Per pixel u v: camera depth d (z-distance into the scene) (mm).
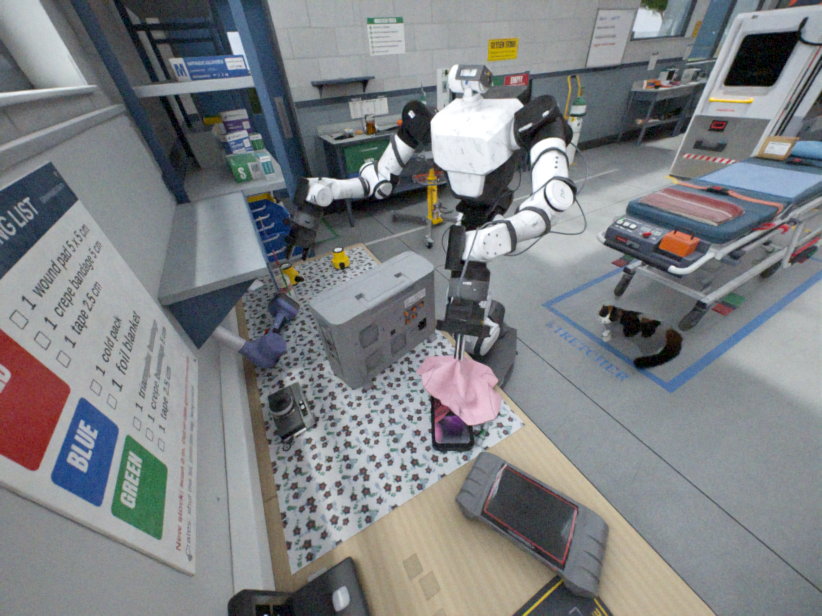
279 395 723
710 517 1243
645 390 1710
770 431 1495
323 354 895
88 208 469
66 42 742
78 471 274
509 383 1800
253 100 6315
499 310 1796
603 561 482
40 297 307
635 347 1954
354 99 3437
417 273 781
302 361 879
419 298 804
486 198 1082
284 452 674
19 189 336
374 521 563
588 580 455
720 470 1374
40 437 251
